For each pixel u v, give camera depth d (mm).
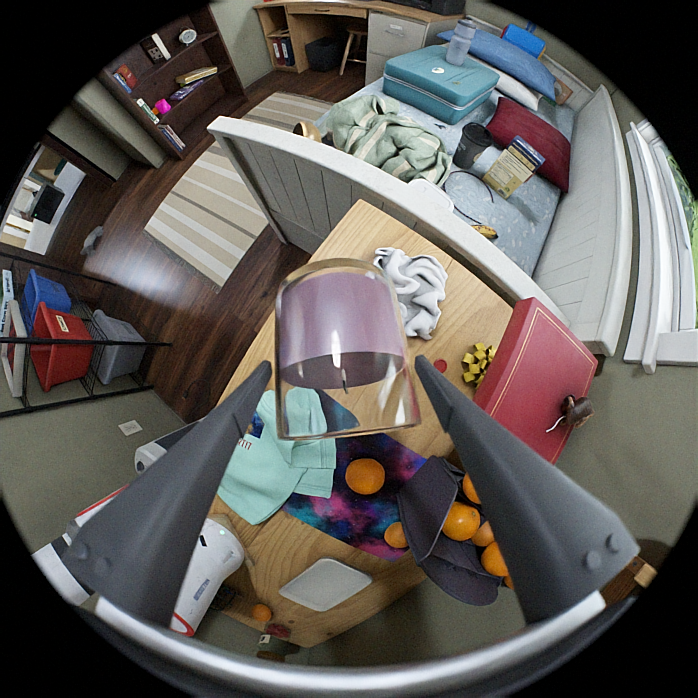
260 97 1102
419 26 441
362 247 361
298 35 713
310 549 368
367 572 368
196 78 647
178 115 886
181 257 1113
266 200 722
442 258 361
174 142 934
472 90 429
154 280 1120
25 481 188
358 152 499
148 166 1109
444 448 365
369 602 370
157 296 1121
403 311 346
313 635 372
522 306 248
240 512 342
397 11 367
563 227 539
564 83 447
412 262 353
